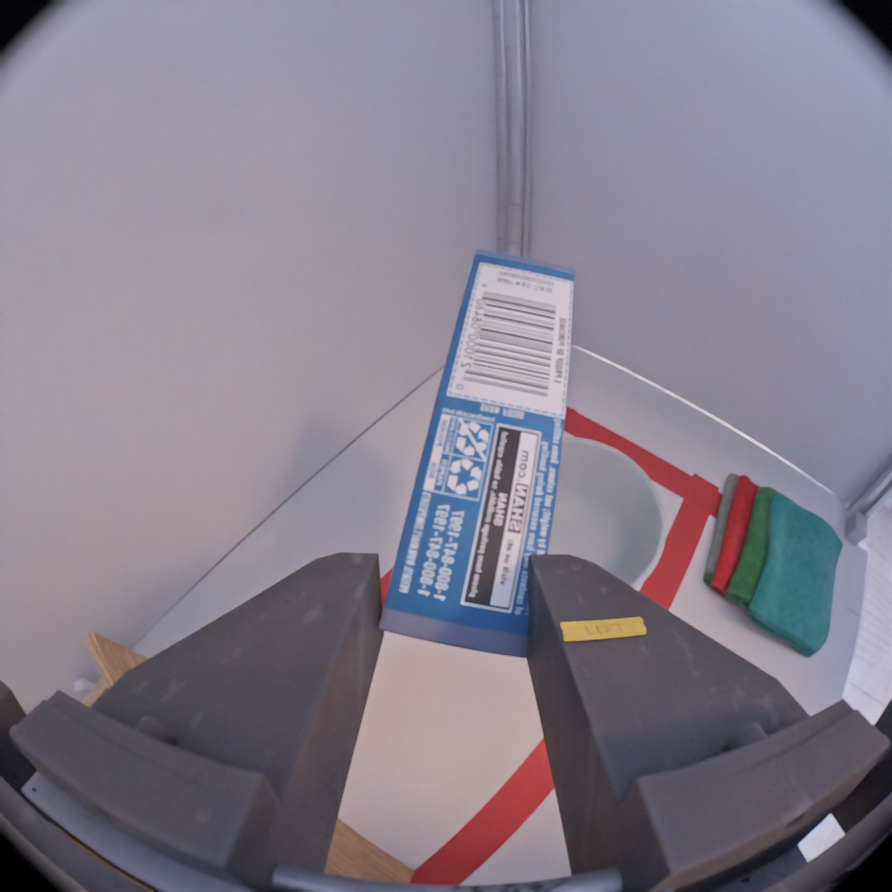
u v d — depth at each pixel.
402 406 0.491
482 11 0.244
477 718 0.275
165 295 0.217
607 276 0.446
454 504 0.106
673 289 0.396
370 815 0.220
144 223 0.178
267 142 0.211
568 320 0.129
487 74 0.308
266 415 0.343
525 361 0.123
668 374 0.472
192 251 0.216
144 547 0.283
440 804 0.227
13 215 0.100
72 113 0.094
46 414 0.173
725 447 0.426
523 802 0.224
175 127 0.155
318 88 0.209
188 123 0.160
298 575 0.086
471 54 0.277
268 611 0.071
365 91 0.237
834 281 0.246
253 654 0.057
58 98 0.080
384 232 0.343
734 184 0.268
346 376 0.402
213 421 0.298
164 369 0.242
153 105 0.133
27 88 0.057
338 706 0.057
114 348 0.202
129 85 0.111
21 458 0.164
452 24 0.238
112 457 0.231
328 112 0.228
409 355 0.466
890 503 0.994
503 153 0.388
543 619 0.078
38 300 0.140
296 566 0.366
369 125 0.261
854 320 0.248
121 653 0.190
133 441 0.242
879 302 0.213
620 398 0.484
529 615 0.093
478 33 0.262
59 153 0.104
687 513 0.377
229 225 0.228
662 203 0.338
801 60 0.122
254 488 0.369
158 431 0.258
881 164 0.130
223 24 0.124
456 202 0.391
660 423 0.455
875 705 0.558
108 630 0.269
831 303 0.261
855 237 0.201
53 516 0.197
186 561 0.331
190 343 0.250
